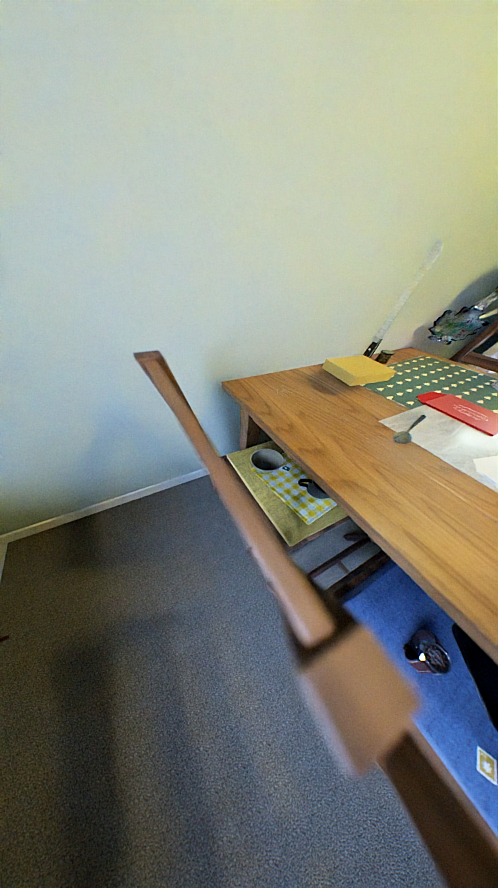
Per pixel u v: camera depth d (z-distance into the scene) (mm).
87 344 330
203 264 303
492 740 283
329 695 65
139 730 507
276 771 476
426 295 576
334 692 66
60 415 421
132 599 691
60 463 547
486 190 385
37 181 194
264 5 169
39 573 732
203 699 546
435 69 236
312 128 235
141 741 496
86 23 150
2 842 407
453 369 634
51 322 288
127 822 427
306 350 566
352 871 403
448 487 305
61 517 802
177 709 533
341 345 612
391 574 424
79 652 598
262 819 435
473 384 563
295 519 502
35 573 732
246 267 330
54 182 198
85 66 162
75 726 507
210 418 658
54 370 343
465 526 262
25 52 150
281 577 92
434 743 279
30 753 478
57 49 153
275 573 93
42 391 365
